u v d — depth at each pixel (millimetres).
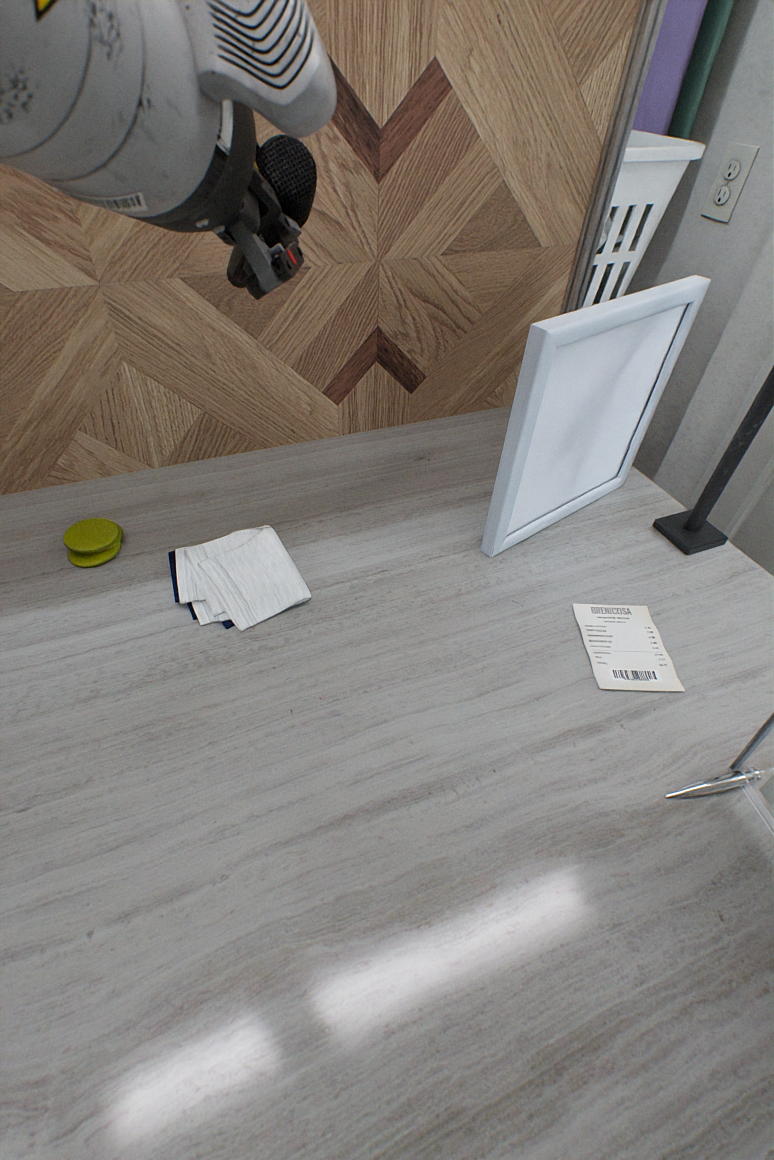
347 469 741
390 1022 327
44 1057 311
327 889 377
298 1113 298
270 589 550
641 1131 297
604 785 435
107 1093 302
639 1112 302
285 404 738
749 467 981
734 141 995
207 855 390
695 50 951
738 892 383
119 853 389
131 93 160
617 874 389
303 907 368
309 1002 332
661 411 1283
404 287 690
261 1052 315
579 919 368
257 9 175
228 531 642
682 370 1205
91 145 161
